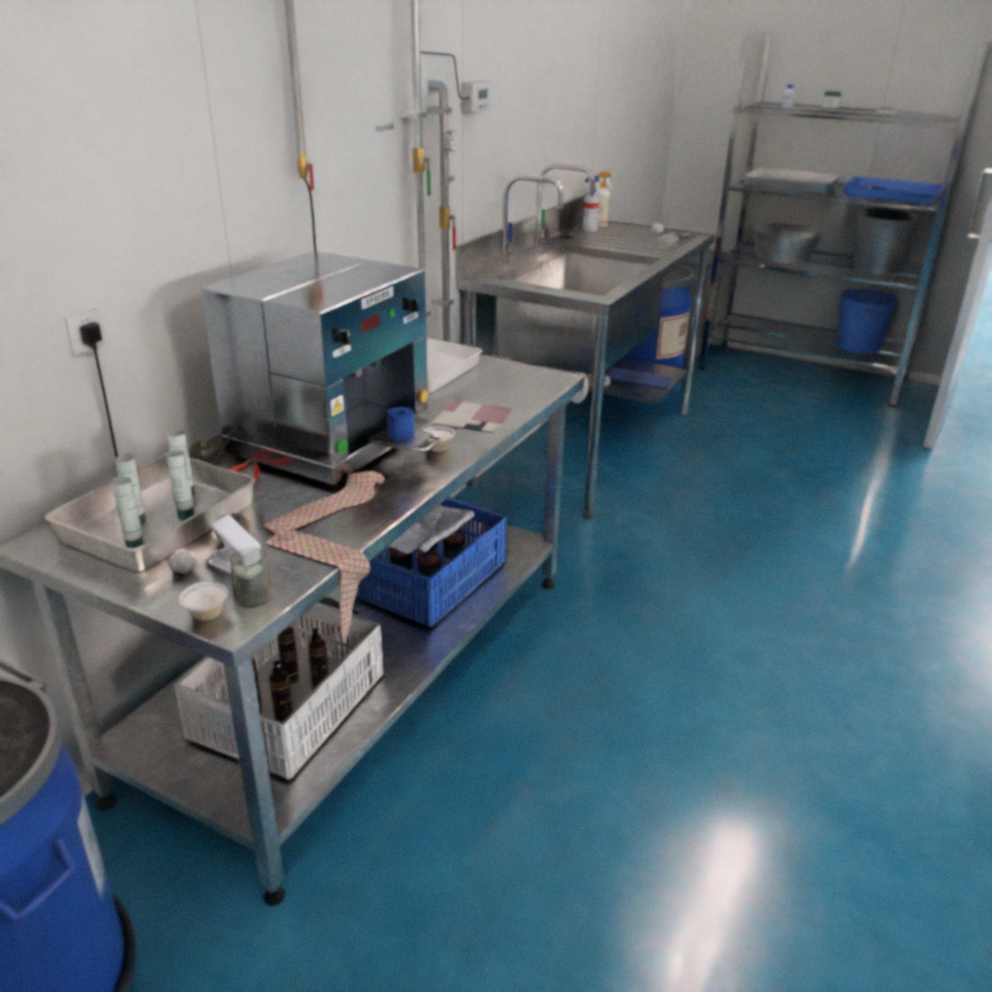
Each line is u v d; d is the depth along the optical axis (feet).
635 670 8.753
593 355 10.478
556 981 5.977
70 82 5.820
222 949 6.143
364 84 8.372
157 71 6.374
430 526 8.664
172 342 7.103
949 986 5.986
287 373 6.490
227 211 7.273
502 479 12.169
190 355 7.302
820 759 7.760
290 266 7.106
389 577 8.252
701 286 13.164
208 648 5.198
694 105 15.567
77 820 4.965
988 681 8.685
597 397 10.475
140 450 7.086
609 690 8.495
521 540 9.700
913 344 15.295
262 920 6.339
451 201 10.186
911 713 8.279
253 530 6.240
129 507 5.818
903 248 14.022
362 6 8.087
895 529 11.164
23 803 4.486
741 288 16.497
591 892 6.575
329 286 6.637
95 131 6.063
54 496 6.488
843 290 15.651
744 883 6.661
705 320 15.464
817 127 14.784
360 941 6.209
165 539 5.846
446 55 9.407
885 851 6.930
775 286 16.185
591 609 9.614
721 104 15.349
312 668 7.278
